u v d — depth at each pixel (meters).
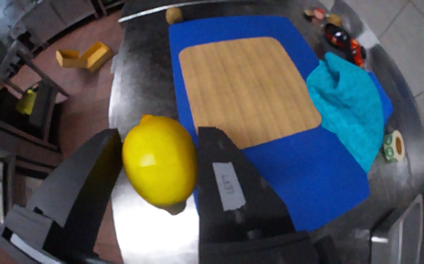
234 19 0.312
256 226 0.050
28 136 0.736
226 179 0.067
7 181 0.474
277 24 0.311
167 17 0.297
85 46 1.545
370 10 0.238
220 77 0.255
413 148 0.210
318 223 0.188
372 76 0.245
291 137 0.228
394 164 0.226
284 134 0.226
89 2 1.385
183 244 0.199
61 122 1.206
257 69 0.261
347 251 0.182
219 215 0.054
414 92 0.194
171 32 0.297
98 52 1.474
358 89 0.179
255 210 0.056
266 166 0.215
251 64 0.264
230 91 0.246
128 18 0.362
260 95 0.245
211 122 0.231
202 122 0.231
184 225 0.208
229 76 0.255
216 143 0.088
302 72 0.266
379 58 0.273
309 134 0.229
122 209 0.212
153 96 0.268
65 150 1.122
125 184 0.224
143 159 0.084
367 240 0.183
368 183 0.202
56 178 0.057
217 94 0.245
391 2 0.152
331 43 0.313
